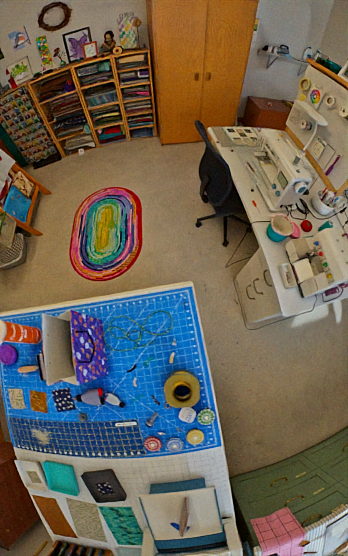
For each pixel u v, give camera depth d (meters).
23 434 0.549
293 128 1.246
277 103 2.033
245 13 0.729
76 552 0.293
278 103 2.036
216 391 1.429
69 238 1.880
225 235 1.745
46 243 1.872
